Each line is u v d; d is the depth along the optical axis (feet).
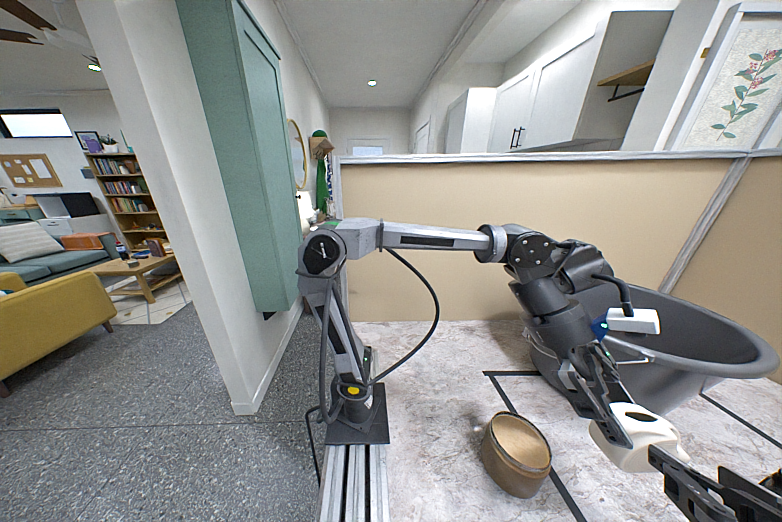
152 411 3.819
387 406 1.631
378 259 2.270
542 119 5.286
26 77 8.772
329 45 6.974
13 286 5.251
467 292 2.435
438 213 2.085
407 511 1.117
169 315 6.521
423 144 10.864
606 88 4.195
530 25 6.190
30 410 3.868
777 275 1.752
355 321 2.583
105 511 2.668
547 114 5.141
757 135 2.206
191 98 2.525
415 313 2.543
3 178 11.571
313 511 2.642
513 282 1.050
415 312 2.537
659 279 2.385
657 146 2.258
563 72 4.712
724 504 0.549
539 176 1.960
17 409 3.888
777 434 1.419
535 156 1.849
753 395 1.669
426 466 1.289
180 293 7.770
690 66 2.002
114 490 2.849
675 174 1.961
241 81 2.617
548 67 5.084
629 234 2.180
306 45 6.955
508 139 6.525
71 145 11.043
